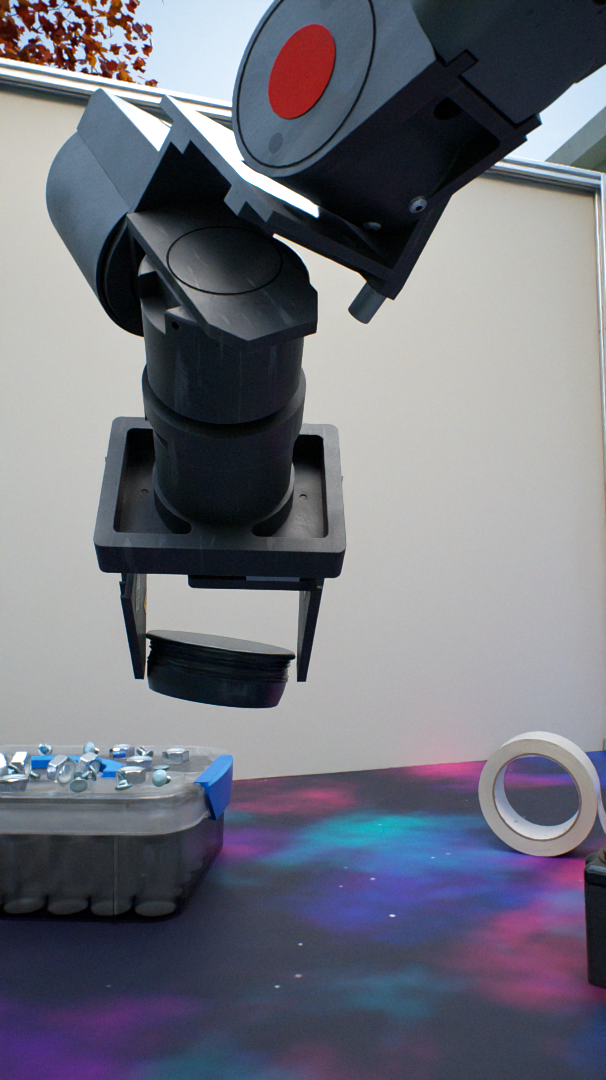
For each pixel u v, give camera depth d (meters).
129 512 0.346
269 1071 0.358
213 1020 0.402
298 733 0.981
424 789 0.897
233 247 0.268
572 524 1.129
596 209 1.176
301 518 0.351
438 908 0.546
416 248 0.274
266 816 0.789
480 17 0.197
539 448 1.122
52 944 0.495
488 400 1.102
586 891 0.440
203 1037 0.386
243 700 0.382
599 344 1.165
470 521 1.079
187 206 0.281
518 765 1.024
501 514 1.094
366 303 0.281
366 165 0.238
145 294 0.270
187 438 0.289
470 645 1.064
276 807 0.824
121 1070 0.360
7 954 0.482
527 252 1.140
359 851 0.674
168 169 0.271
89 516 0.922
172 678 0.382
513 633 1.086
